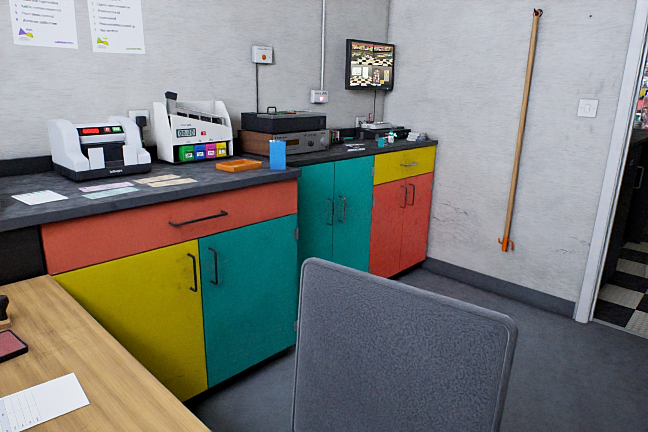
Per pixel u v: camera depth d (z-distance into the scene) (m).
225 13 2.095
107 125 1.641
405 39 2.902
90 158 1.518
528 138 2.489
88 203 1.266
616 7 2.090
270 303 1.883
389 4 2.932
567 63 2.282
